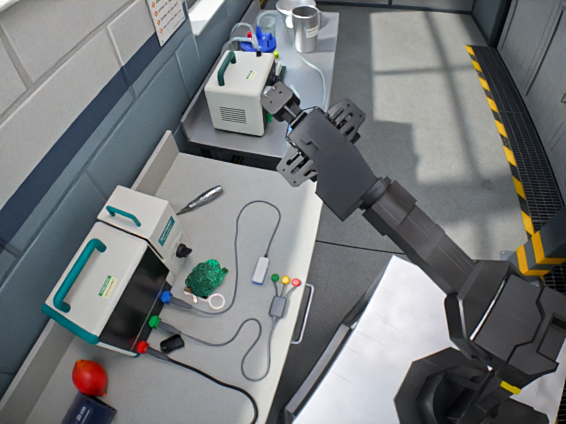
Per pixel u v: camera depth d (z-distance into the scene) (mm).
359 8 3244
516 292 199
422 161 1657
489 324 189
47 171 543
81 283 469
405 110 2005
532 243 904
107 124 704
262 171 873
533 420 214
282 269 637
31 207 505
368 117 2031
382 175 1656
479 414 217
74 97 605
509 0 2030
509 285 209
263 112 930
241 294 606
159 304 577
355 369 431
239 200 810
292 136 349
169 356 509
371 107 2097
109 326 421
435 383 331
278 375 452
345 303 1155
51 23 537
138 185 784
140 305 508
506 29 2119
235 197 819
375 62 2480
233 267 661
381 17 3027
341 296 1186
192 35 1063
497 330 180
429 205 1429
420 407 325
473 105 1884
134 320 489
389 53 2540
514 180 1364
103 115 690
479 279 216
